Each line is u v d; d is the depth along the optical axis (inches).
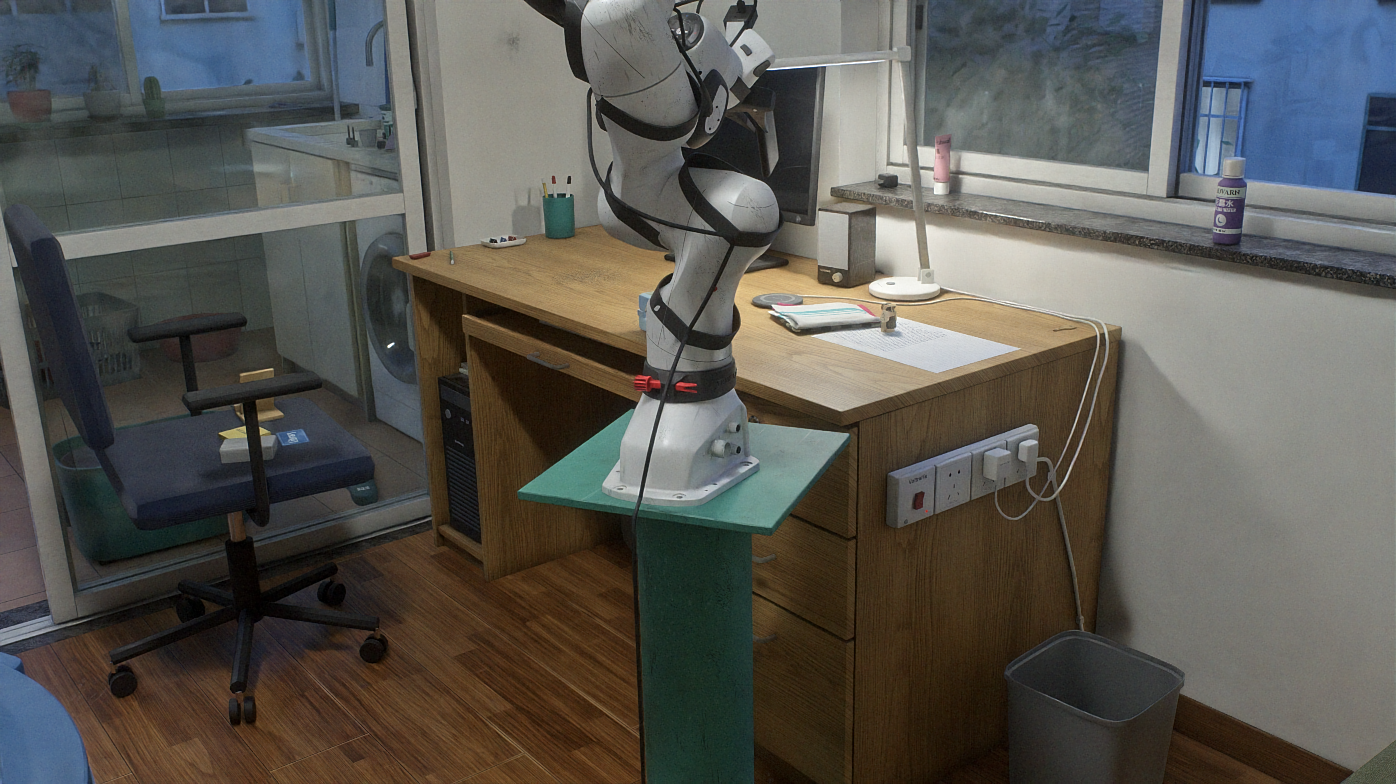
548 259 116.61
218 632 112.58
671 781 70.26
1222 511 88.17
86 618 115.30
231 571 105.09
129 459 99.13
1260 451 85.02
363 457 99.73
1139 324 90.27
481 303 113.46
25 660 108.64
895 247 107.16
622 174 60.78
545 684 103.07
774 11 112.71
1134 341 90.88
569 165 132.87
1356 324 78.30
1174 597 92.67
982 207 99.18
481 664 106.31
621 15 55.42
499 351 115.74
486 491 118.30
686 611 66.68
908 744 86.32
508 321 111.40
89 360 88.16
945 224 102.36
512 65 126.19
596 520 127.14
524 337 104.25
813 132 102.72
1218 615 90.12
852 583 78.94
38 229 86.45
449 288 122.60
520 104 127.72
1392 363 77.09
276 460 98.21
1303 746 87.02
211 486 94.17
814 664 82.86
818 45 109.34
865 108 110.77
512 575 122.02
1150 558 93.60
